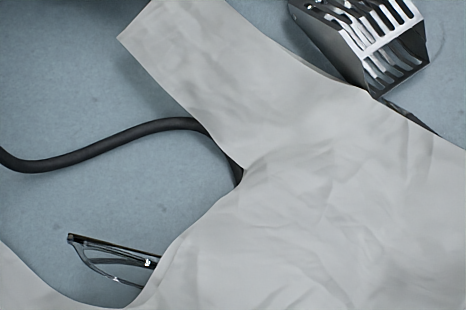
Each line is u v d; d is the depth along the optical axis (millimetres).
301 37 571
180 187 526
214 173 530
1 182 525
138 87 553
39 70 557
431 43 570
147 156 534
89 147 527
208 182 527
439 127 545
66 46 565
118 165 531
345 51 534
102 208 519
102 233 513
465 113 550
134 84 554
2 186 524
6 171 528
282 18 576
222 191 525
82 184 525
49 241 510
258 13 578
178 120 535
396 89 556
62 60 560
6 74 556
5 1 578
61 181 526
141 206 520
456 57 566
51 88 552
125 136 531
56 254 507
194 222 517
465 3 584
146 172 529
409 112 540
